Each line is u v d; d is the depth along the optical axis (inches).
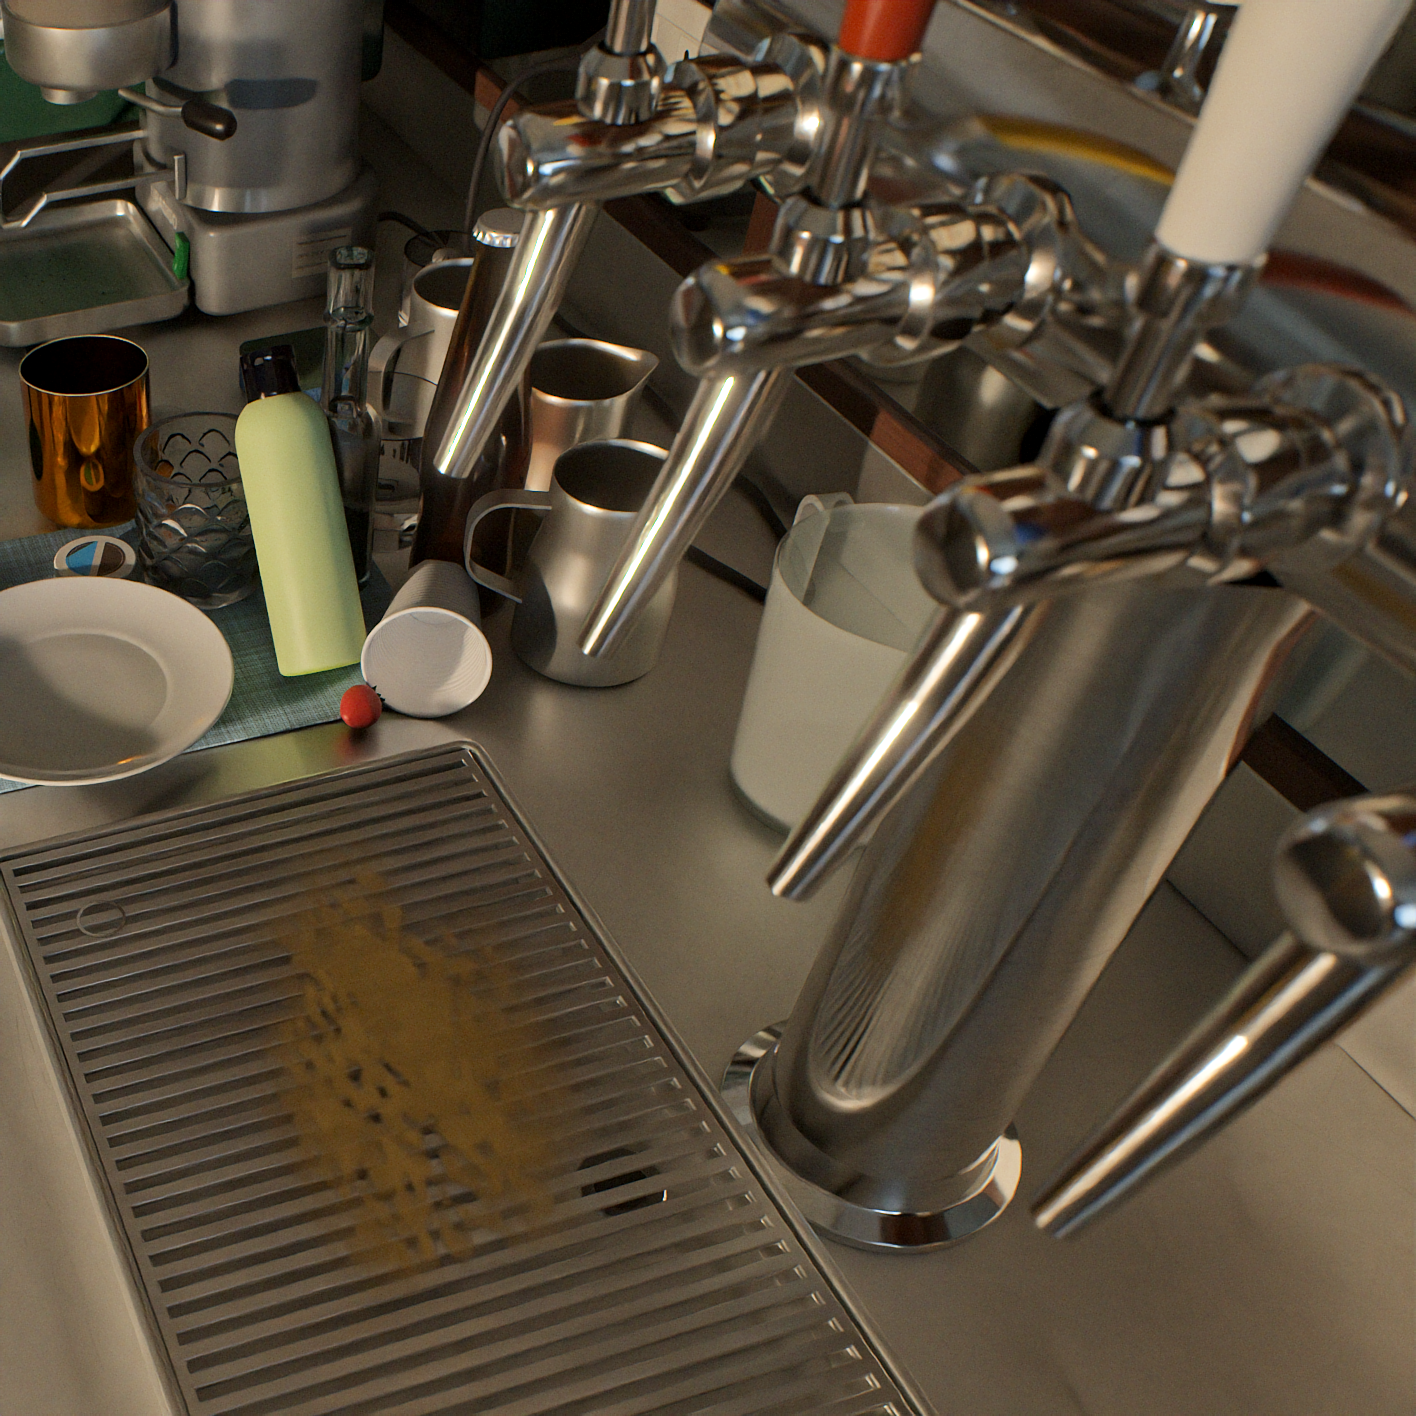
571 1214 25.11
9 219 49.17
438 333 38.19
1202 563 13.95
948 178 17.66
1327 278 14.26
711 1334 24.54
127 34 40.98
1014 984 21.44
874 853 22.36
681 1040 27.14
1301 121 11.08
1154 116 15.90
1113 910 20.36
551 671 35.04
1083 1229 13.88
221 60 42.01
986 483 13.52
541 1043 27.43
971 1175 25.33
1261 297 14.67
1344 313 14.08
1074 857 19.63
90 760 33.58
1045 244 16.38
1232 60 11.17
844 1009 23.70
